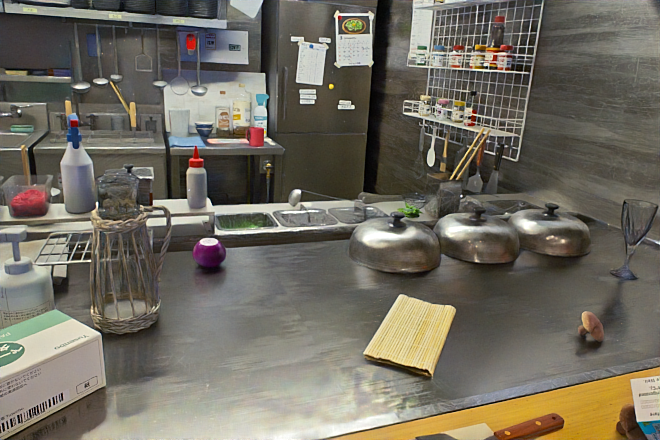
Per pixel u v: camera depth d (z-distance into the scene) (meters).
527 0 1.948
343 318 0.960
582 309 1.055
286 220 1.505
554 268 1.269
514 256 1.306
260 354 0.828
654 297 1.133
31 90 2.840
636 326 0.995
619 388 0.786
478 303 1.055
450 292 1.098
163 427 0.654
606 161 1.649
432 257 1.212
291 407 0.706
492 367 0.830
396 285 1.117
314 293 1.056
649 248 1.462
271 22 3.075
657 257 1.391
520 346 0.898
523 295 1.105
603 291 1.150
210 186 3.354
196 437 0.640
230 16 3.088
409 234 1.215
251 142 2.762
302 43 2.989
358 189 3.404
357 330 0.920
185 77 3.076
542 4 1.858
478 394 0.759
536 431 0.661
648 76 1.495
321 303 1.014
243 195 3.450
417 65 2.525
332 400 0.726
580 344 0.917
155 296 0.895
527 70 1.968
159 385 0.736
